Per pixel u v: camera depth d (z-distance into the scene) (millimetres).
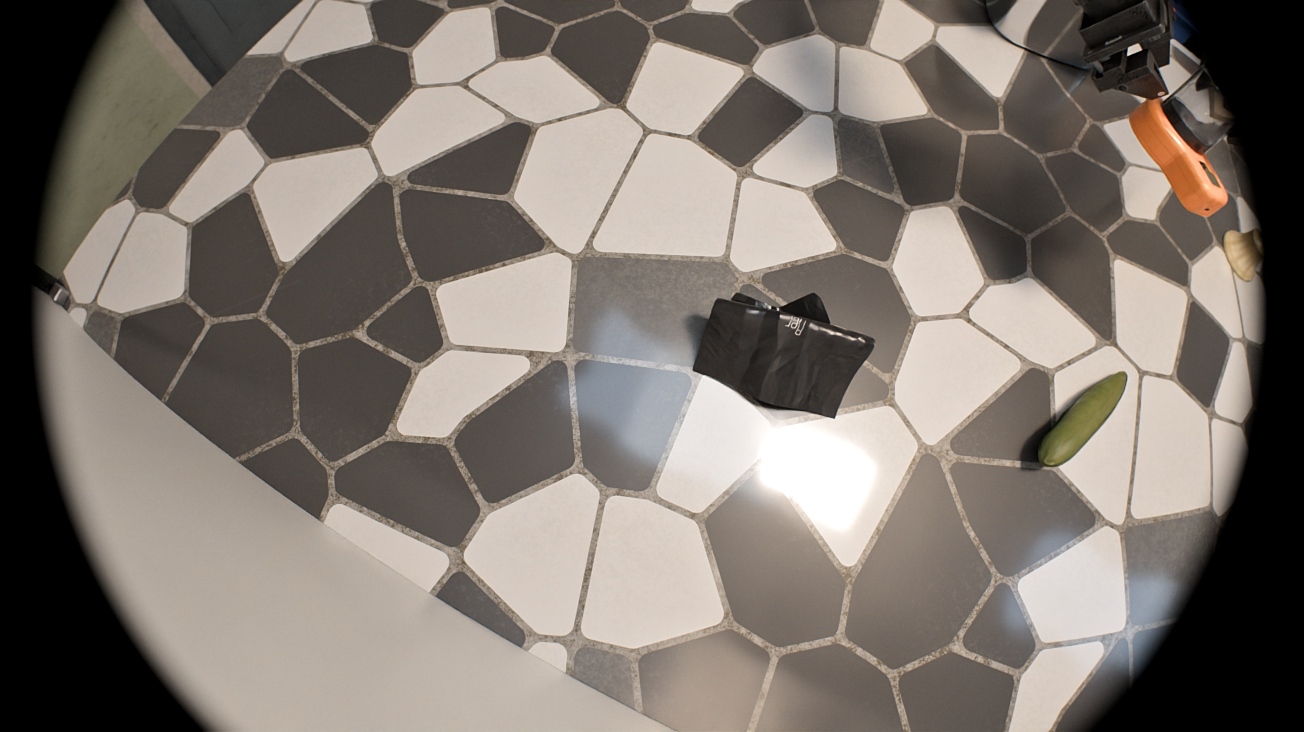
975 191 624
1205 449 521
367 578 394
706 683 429
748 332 493
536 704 337
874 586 463
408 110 623
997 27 726
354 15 679
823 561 470
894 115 659
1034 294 578
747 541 473
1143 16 333
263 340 514
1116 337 565
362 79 638
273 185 579
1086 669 436
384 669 276
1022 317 567
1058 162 651
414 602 402
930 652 443
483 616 439
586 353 528
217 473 408
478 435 494
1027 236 606
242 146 596
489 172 597
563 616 443
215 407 487
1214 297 595
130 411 399
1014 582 467
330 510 462
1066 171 647
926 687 432
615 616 446
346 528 458
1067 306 576
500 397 508
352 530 457
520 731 289
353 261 550
